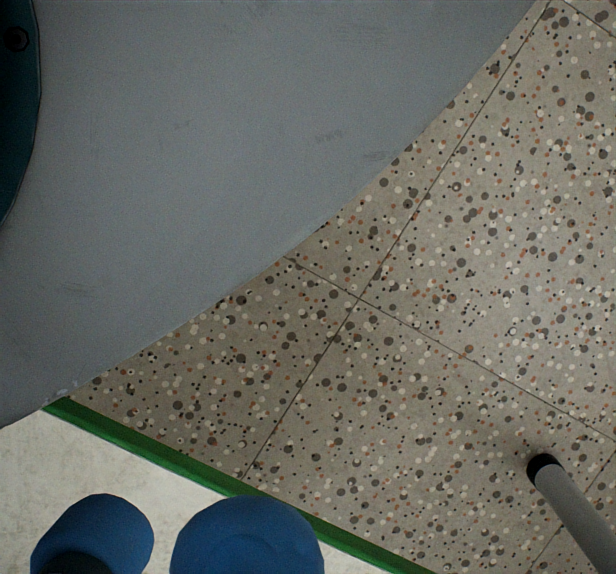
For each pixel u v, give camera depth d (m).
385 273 1.179
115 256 0.259
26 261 0.256
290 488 1.242
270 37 0.249
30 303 0.259
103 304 0.262
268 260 0.266
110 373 1.165
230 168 0.257
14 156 0.247
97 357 0.266
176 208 0.258
